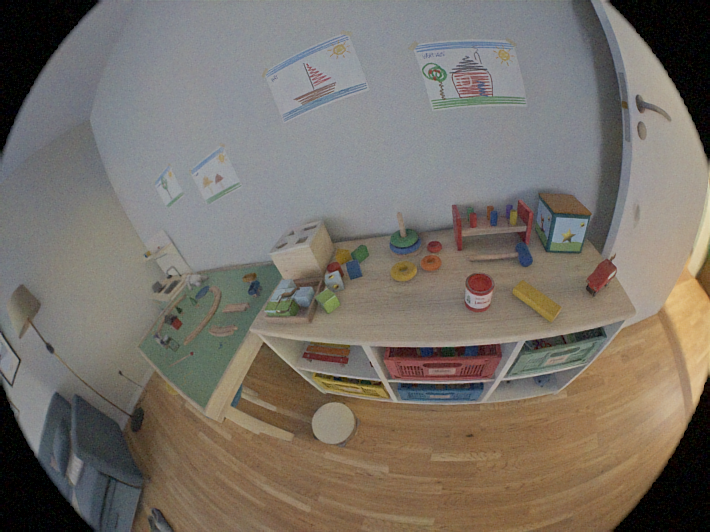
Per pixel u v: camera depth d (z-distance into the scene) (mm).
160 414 911
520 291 371
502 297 402
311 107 524
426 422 670
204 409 425
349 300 557
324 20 316
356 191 688
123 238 1186
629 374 293
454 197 610
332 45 376
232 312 786
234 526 340
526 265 430
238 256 1081
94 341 795
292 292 581
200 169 752
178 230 1093
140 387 1115
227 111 559
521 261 430
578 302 296
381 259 655
